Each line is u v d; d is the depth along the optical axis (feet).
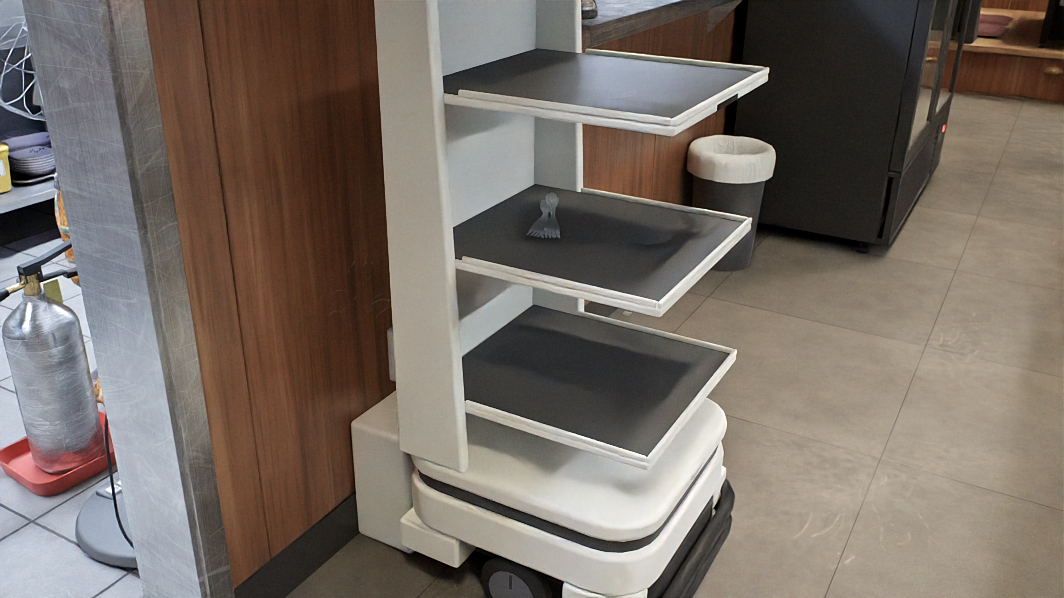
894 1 9.682
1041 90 18.365
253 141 4.660
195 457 4.730
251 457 5.159
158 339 4.394
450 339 4.880
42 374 6.384
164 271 4.300
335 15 4.977
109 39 3.830
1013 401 7.899
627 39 8.305
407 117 4.500
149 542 5.107
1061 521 6.435
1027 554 6.117
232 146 4.547
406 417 5.260
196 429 4.694
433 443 5.225
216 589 5.085
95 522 6.131
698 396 5.172
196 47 4.231
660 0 7.427
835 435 7.390
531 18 5.534
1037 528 6.363
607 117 4.073
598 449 4.758
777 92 10.624
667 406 5.121
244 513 5.209
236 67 4.461
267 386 5.146
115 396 4.748
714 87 4.624
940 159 14.615
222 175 4.533
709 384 5.301
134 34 3.893
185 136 4.286
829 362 8.495
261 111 4.663
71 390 6.536
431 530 5.520
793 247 11.101
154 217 4.185
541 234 5.068
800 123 10.618
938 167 14.212
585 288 4.441
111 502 6.299
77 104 4.055
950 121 16.884
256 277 4.887
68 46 3.945
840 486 6.775
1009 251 11.059
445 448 5.190
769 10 10.347
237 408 4.977
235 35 4.413
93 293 4.515
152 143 4.089
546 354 5.663
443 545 5.493
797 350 8.702
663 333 5.891
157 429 4.660
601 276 4.605
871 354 8.645
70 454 6.684
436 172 4.531
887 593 5.771
